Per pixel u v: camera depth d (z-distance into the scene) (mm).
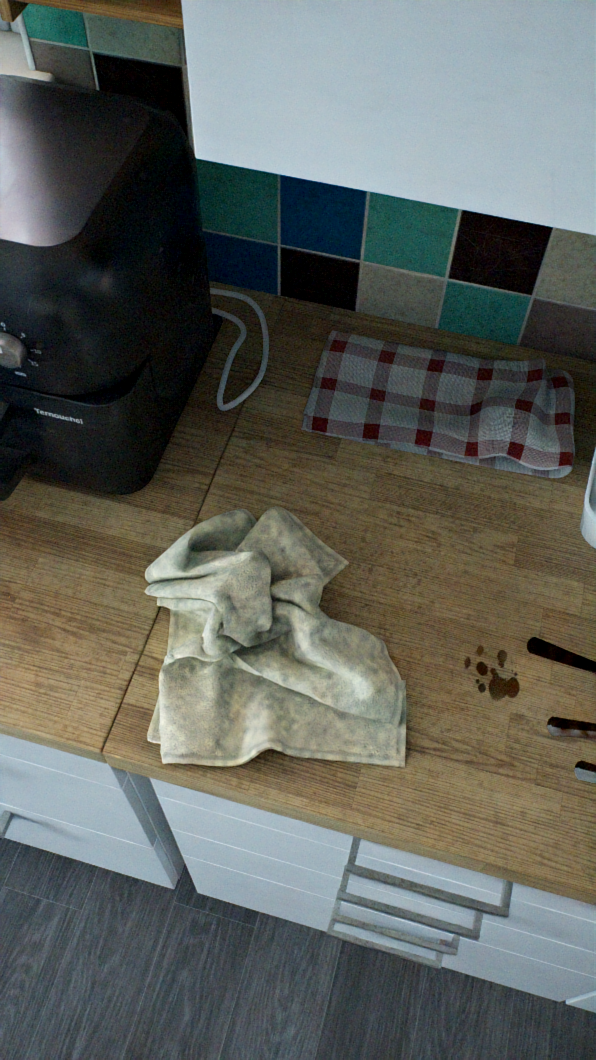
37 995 1498
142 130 804
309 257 1067
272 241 1062
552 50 461
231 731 817
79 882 1596
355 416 1012
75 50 924
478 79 484
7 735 853
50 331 744
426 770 807
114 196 759
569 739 826
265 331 1084
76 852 1454
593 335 1047
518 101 488
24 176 765
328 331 1101
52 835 1380
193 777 800
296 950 1543
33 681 846
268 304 1124
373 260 1044
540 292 1017
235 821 975
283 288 1120
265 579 827
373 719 823
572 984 1231
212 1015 1487
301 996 1505
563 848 773
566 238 950
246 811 925
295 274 1095
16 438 894
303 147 548
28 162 776
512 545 938
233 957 1535
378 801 792
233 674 849
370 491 972
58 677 849
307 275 1091
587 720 836
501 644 876
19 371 798
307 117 531
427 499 968
